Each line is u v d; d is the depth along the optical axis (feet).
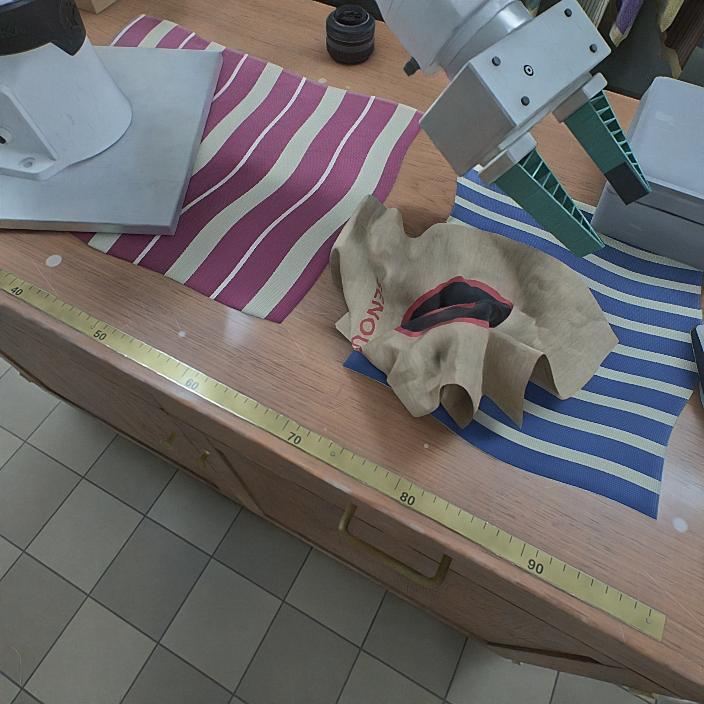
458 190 1.725
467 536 1.166
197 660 3.480
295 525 3.252
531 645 2.399
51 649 3.498
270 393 1.342
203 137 1.840
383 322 1.383
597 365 1.365
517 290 1.501
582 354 1.352
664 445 1.285
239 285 1.512
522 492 1.223
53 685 3.396
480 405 1.332
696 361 1.379
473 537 1.165
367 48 2.041
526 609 1.641
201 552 3.824
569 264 1.574
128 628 3.568
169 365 1.372
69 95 1.560
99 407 3.321
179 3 2.290
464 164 1.154
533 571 1.131
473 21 1.076
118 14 2.237
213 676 3.436
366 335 1.356
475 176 1.761
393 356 1.234
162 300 1.484
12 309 1.464
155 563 3.780
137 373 1.365
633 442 1.288
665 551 1.162
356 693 3.402
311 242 1.600
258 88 1.988
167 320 1.450
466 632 3.223
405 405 1.217
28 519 3.921
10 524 3.901
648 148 1.443
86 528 3.895
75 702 3.352
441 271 1.460
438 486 1.227
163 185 1.643
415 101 1.967
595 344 1.380
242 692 3.394
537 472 1.245
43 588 3.685
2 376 4.522
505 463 1.258
